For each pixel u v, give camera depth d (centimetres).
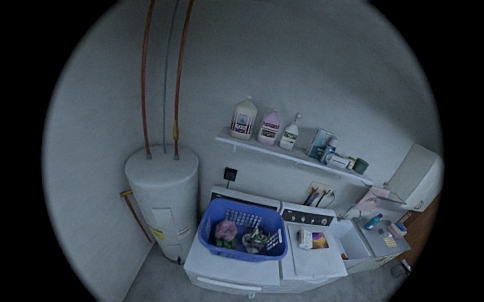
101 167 56.5
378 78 63.7
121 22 35.3
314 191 114.2
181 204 79.2
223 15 59.1
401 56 39.4
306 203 132.9
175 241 97.6
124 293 69.8
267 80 79.7
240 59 74.2
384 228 124.6
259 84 81.7
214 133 103.2
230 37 67.0
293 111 88.2
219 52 72.6
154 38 63.0
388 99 69.0
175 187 68.6
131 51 51.8
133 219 93.1
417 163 73.9
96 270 46.6
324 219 113.5
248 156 110.7
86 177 46.4
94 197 52.5
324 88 76.7
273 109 75.4
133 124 77.0
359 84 69.9
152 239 129.1
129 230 87.6
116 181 70.7
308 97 81.7
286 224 113.6
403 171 89.7
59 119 26.6
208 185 132.5
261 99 86.7
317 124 90.4
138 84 69.1
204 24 62.7
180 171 74.0
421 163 69.3
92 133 46.4
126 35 42.8
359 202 98.5
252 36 65.7
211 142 107.5
